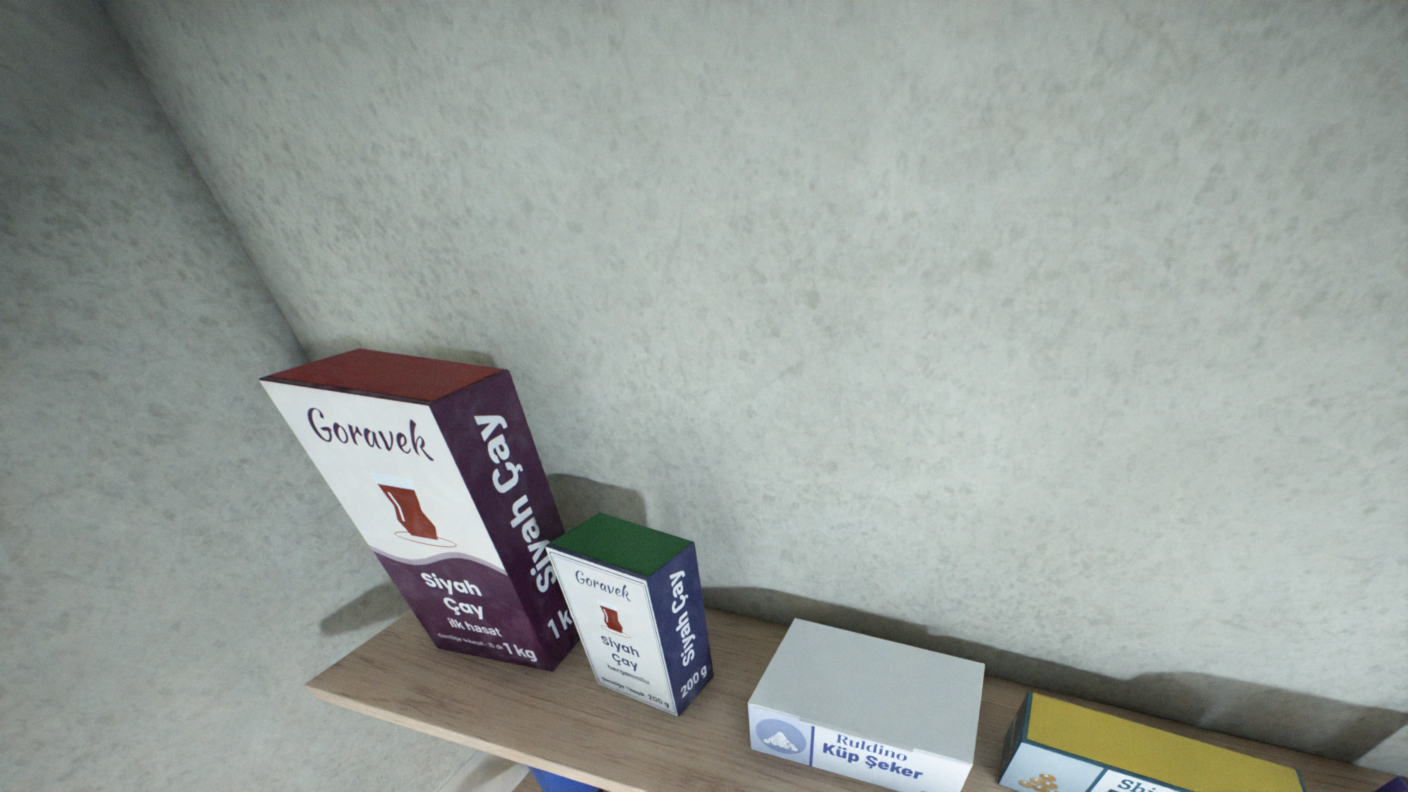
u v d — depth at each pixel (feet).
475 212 1.112
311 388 0.984
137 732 1.358
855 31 0.788
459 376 1.067
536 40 0.898
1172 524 1.141
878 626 1.582
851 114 0.850
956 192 0.878
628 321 1.176
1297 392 0.929
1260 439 0.991
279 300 1.400
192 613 1.402
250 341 1.378
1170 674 1.403
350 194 1.160
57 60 1.017
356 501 1.165
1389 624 1.154
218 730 1.519
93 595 1.229
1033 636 1.446
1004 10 0.736
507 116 0.982
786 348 1.120
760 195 0.955
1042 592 1.345
